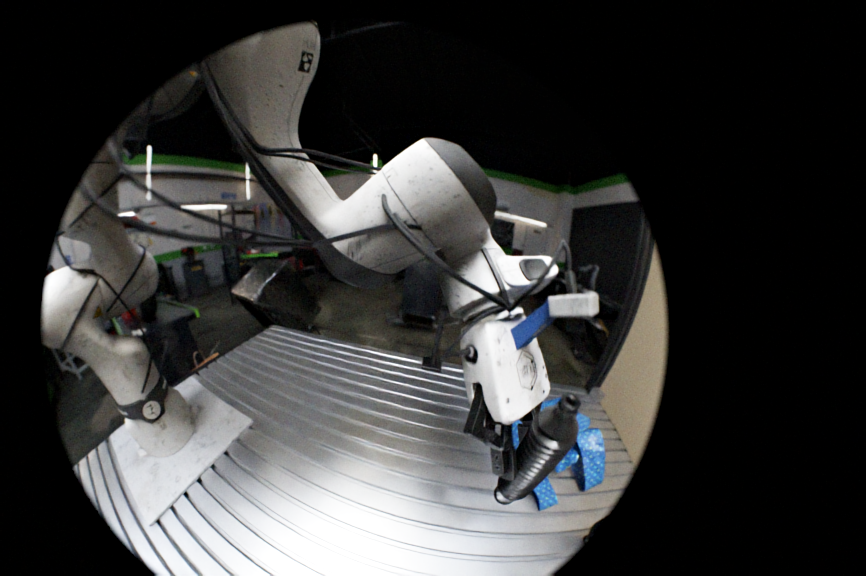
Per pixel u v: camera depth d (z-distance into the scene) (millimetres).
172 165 2512
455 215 123
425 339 2147
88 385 999
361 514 226
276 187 150
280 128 117
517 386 141
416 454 322
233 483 257
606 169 1353
